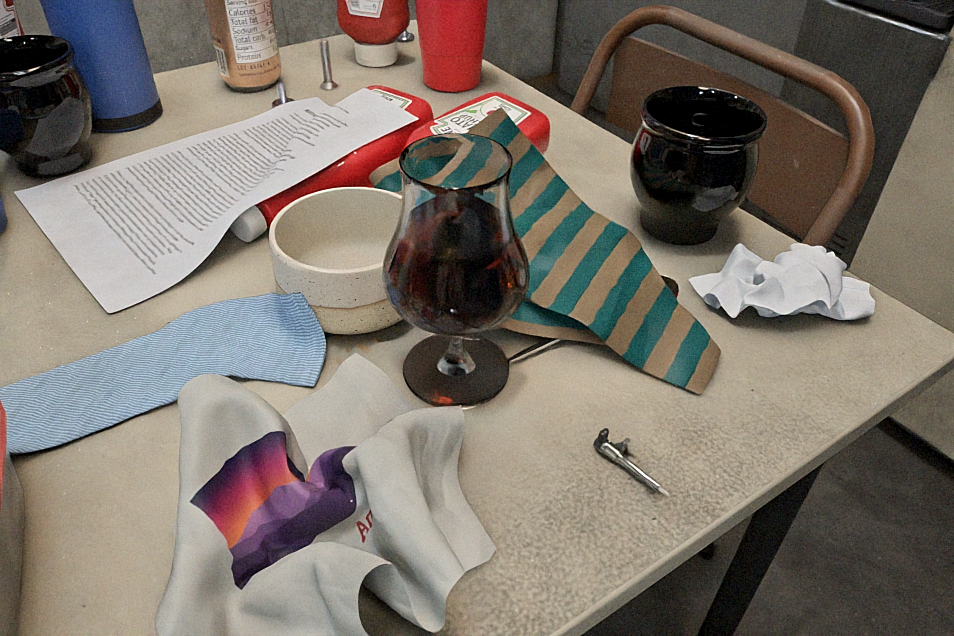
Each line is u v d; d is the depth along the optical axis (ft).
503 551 1.206
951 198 3.654
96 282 1.717
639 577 1.182
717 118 1.854
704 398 1.475
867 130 2.264
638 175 1.780
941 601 3.725
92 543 1.204
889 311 1.693
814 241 2.382
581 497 1.289
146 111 2.319
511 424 1.415
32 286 1.714
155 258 1.794
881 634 3.589
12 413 1.396
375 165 1.982
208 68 2.703
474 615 1.122
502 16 7.959
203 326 1.592
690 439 1.393
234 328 1.594
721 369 1.539
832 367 1.548
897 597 3.739
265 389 1.475
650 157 1.727
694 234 1.840
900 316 1.679
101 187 2.048
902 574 3.839
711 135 1.899
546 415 1.434
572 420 1.425
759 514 2.111
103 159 2.176
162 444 1.364
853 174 2.286
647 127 1.718
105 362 1.505
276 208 1.845
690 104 1.849
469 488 1.300
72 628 1.094
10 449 1.309
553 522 1.250
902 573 3.843
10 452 1.305
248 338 1.573
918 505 4.171
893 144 4.476
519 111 2.075
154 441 1.369
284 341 1.566
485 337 1.603
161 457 1.341
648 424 1.420
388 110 2.079
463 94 2.560
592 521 1.252
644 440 1.390
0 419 1.154
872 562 3.891
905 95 4.309
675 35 6.740
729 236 1.916
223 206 1.970
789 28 5.767
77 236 1.860
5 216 1.876
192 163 2.155
